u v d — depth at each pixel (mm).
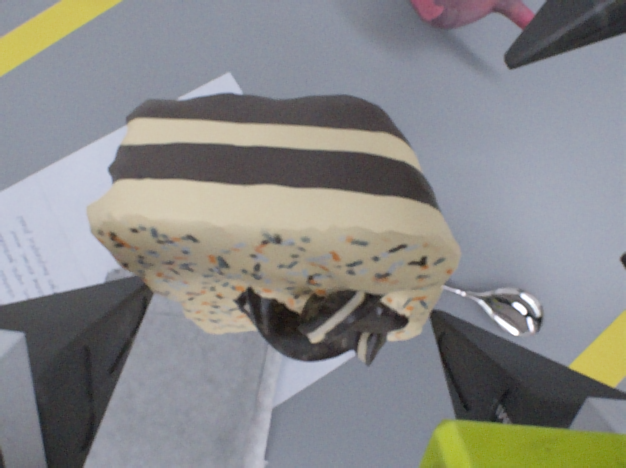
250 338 238
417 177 84
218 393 233
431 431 244
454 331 110
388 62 296
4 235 262
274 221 72
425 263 80
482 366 93
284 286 94
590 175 282
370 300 89
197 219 72
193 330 241
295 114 90
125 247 80
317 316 89
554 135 288
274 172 78
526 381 81
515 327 253
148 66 291
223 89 288
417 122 287
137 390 233
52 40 293
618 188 281
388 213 73
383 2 307
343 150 83
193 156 80
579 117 291
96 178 272
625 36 307
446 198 276
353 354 252
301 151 82
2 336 52
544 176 281
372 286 84
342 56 296
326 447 241
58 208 267
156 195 75
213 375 236
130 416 229
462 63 298
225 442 225
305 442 241
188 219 72
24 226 264
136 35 296
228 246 77
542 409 72
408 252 77
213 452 225
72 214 266
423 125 286
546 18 98
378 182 78
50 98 284
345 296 88
